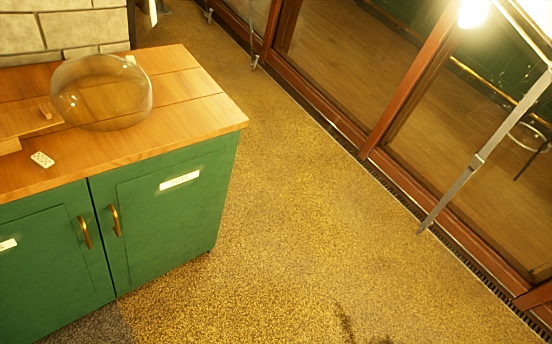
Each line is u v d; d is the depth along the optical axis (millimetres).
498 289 2041
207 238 1544
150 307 1506
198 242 1510
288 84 2830
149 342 1419
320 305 1696
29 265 949
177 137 964
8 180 761
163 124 984
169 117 1009
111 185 926
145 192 1032
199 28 3131
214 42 3039
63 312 1232
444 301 1880
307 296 1709
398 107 2122
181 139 963
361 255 1944
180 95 1085
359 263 1907
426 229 2192
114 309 1468
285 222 1965
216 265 1701
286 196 2093
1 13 906
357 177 2354
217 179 1231
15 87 943
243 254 1773
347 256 1917
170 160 1001
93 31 1064
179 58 1212
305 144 2450
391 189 2356
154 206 1112
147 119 982
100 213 980
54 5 953
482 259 2035
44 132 868
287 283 1728
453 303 1885
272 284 1706
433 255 2069
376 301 1782
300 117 2641
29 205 806
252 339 1520
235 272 1700
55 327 1278
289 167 2261
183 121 1012
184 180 1110
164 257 1411
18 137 840
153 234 1231
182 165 1048
